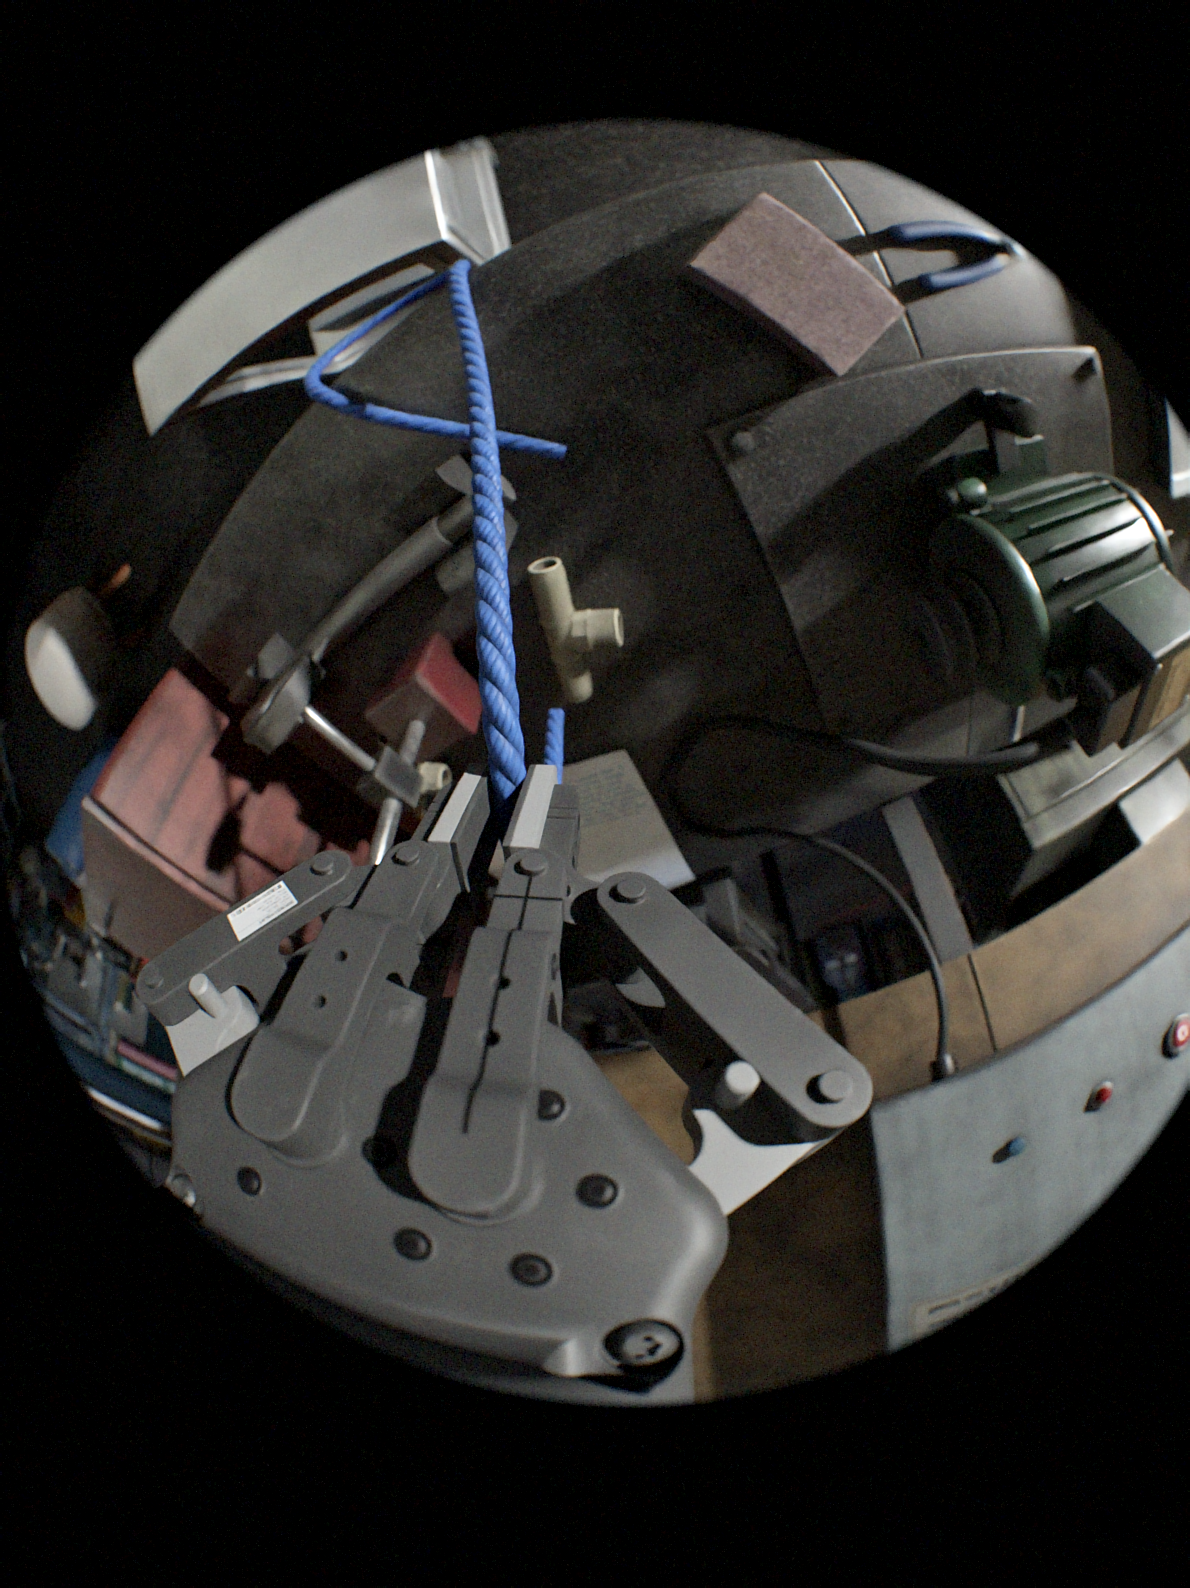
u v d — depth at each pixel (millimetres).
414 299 174
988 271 93
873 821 1907
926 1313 91
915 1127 221
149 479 550
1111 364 104
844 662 332
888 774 457
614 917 77
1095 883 300
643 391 199
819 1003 2664
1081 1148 122
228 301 128
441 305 144
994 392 150
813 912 2596
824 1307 178
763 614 313
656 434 219
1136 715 135
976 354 147
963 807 742
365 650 303
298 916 70
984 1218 135
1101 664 138
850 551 264
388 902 75
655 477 239
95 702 660
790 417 201
